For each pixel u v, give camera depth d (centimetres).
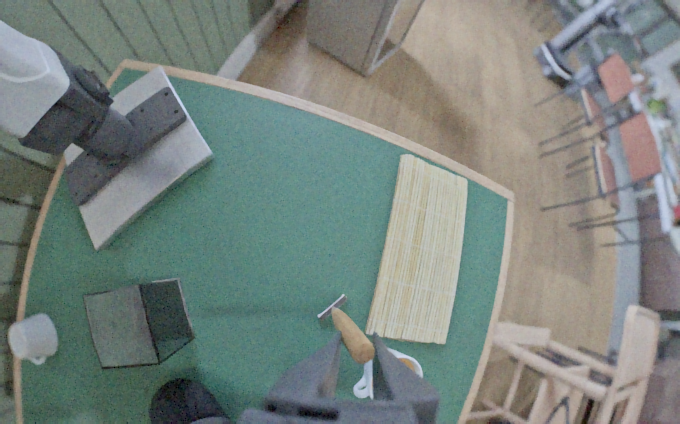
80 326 17.9
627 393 29.0
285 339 23.9
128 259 21.5
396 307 26.4
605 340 130.4
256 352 22.9
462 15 159.7
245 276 24.4
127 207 21.1
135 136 21.2
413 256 28.0
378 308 25.7
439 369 26.7
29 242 26.4
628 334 28.2
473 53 147.1
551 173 140.3
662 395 36.8
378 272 27.5
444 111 124.8
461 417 25.8
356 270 27.0
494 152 127.9
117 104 22.6
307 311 25.0
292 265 25.7
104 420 15.7
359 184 29.1
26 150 22.2
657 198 159.1
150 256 22.2
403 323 26.3
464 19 158.5
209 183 25.4
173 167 23.2
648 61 175.1
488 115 133.8
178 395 15.8
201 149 24.3
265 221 26.0
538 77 168.2
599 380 53.1
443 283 28.1
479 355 28.2
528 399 102.6
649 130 57.5
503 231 32.8
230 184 25.9
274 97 29.1
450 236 29.5
